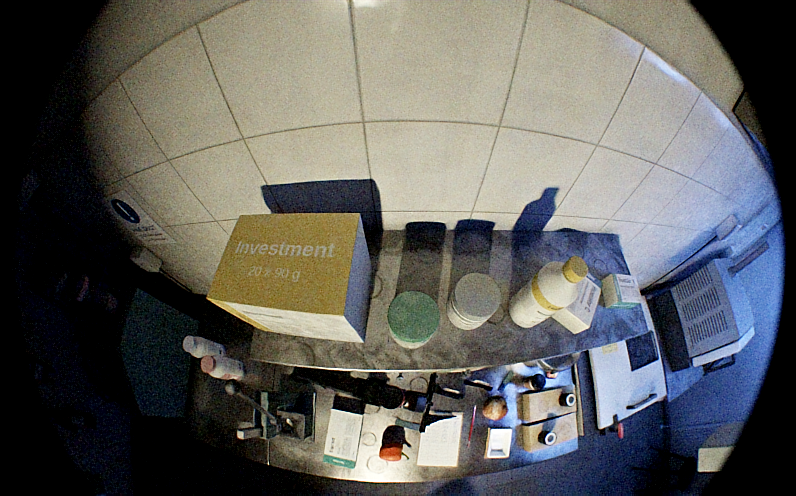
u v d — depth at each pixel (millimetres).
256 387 830
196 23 142
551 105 265
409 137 335
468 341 408
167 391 646
